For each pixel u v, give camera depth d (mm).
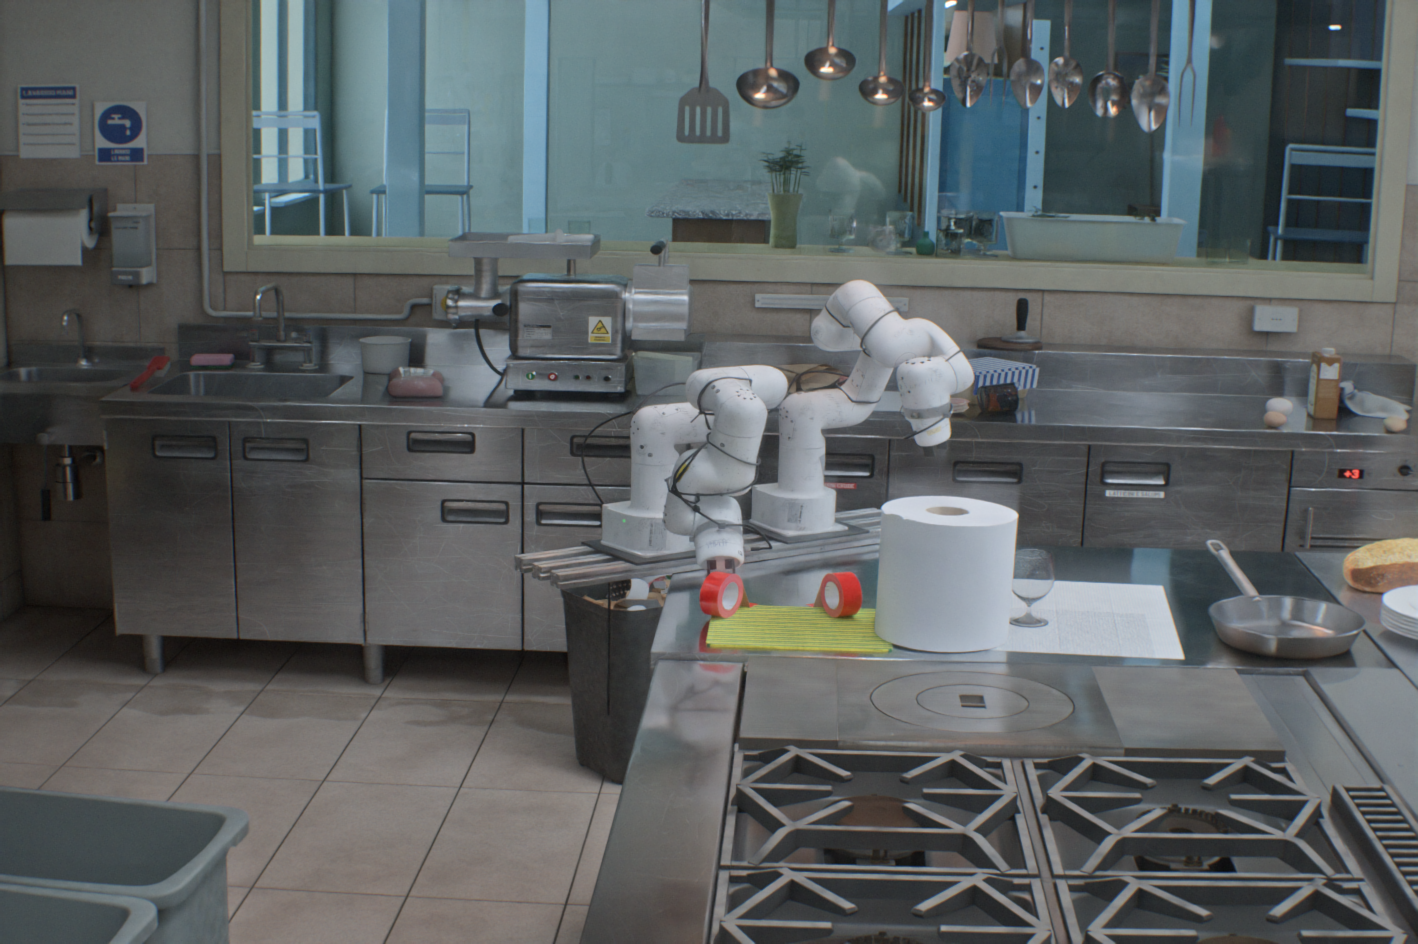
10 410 5407
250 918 3831
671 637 3079
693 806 2410
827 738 2614
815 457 3608
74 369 5640
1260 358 5387
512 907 3927
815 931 2004
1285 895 2109
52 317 5709
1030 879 2201
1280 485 4957
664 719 2727
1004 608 3052
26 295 5695
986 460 4981
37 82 5536
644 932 2053
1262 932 2172
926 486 5007
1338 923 2166
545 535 5094
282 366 5597
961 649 3021
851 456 4996
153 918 2041
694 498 3313
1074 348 5476
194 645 5606
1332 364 5041
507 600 5145
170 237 5628
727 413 3196
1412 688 2850
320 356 5674
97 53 5506
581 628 4588
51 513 5869
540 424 4997
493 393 5210
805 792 2393
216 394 5504
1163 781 2561
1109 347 5513
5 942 2106
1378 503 4955
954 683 2852
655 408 3432
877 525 3716
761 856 2232
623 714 4546
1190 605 3303
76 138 5564
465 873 4087
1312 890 2093
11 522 5828
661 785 2478
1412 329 5507
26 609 5914
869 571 3493
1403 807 2344
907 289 5558
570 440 5022
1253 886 2108
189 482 5108
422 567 5134
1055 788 2401
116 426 5079
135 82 5523
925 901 2069
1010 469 5014
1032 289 5541
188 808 2344
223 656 5513
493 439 5034
